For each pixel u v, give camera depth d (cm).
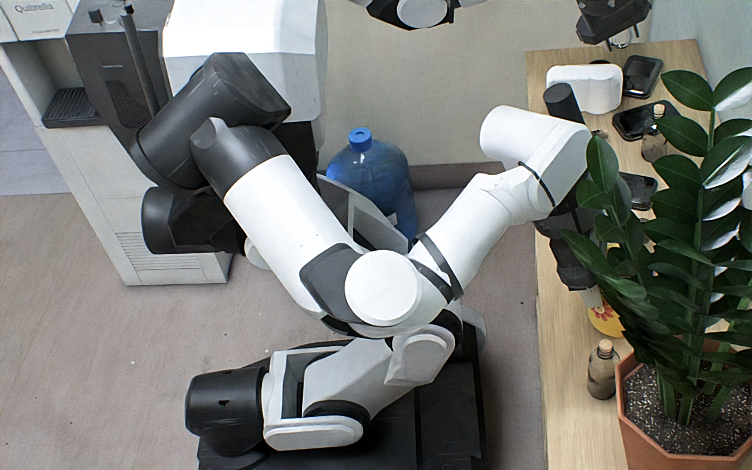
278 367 179.7
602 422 107.1
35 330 242.6
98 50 103.5
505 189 90.7
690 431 90.6
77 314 244.4
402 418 185.9
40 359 235.0
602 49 158.4
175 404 218.0
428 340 147.4
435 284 88.9
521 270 230.6
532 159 91.0
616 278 66.5
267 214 88.6
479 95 229.2
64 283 253.6
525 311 221.1
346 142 246.2
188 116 91.0
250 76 95.1
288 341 226.2
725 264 64.4
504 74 223.4
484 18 211.2
